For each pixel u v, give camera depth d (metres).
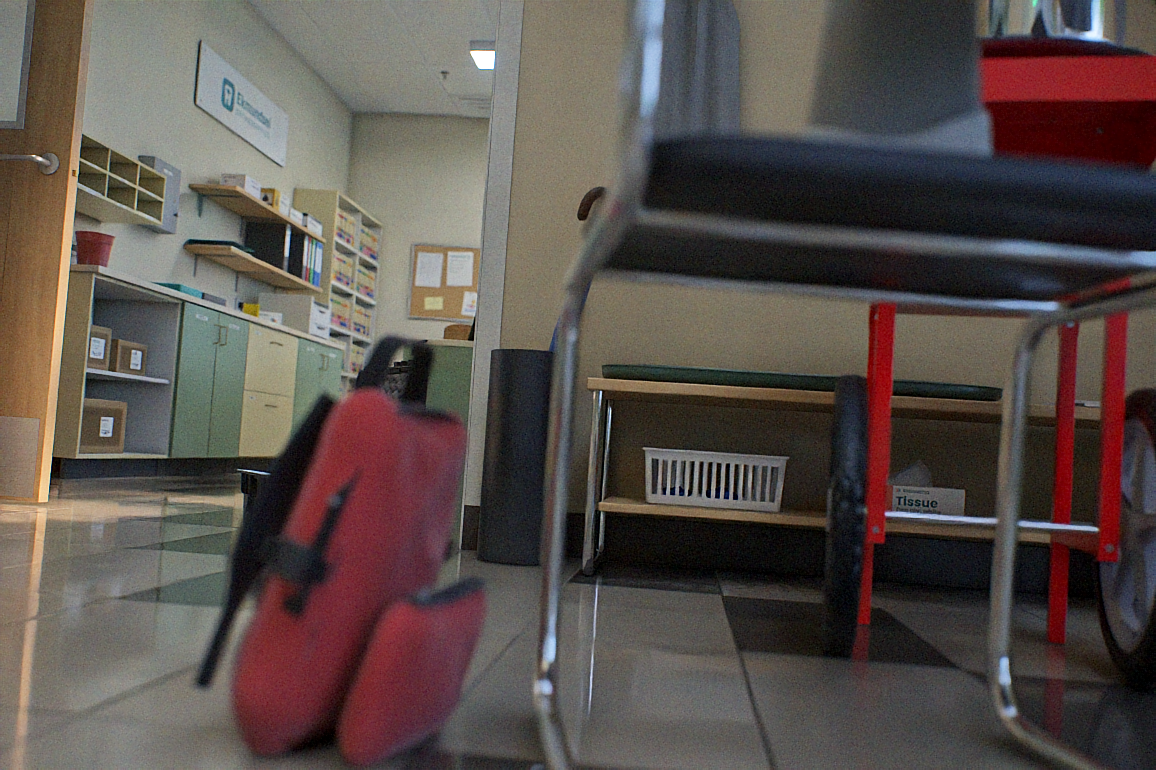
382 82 8.350
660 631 1.620
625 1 2.703
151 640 1.302
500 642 1.442
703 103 2.630
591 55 2.703
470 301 8.934
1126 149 1.497
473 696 1.124
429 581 0.966
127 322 5.314
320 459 0.857
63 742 0.872
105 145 4.806
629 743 0.982
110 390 5.301
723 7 2.626
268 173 7.427
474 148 9.024
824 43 0.868
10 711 0.953
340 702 0.883
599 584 2.142
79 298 4.515
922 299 0.994
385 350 0.911
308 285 7.513
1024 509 2.534
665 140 0.686
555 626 1.067
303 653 0.841
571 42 2.710
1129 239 0.764
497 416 2.430
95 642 1.269
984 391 2.188
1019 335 1.099
